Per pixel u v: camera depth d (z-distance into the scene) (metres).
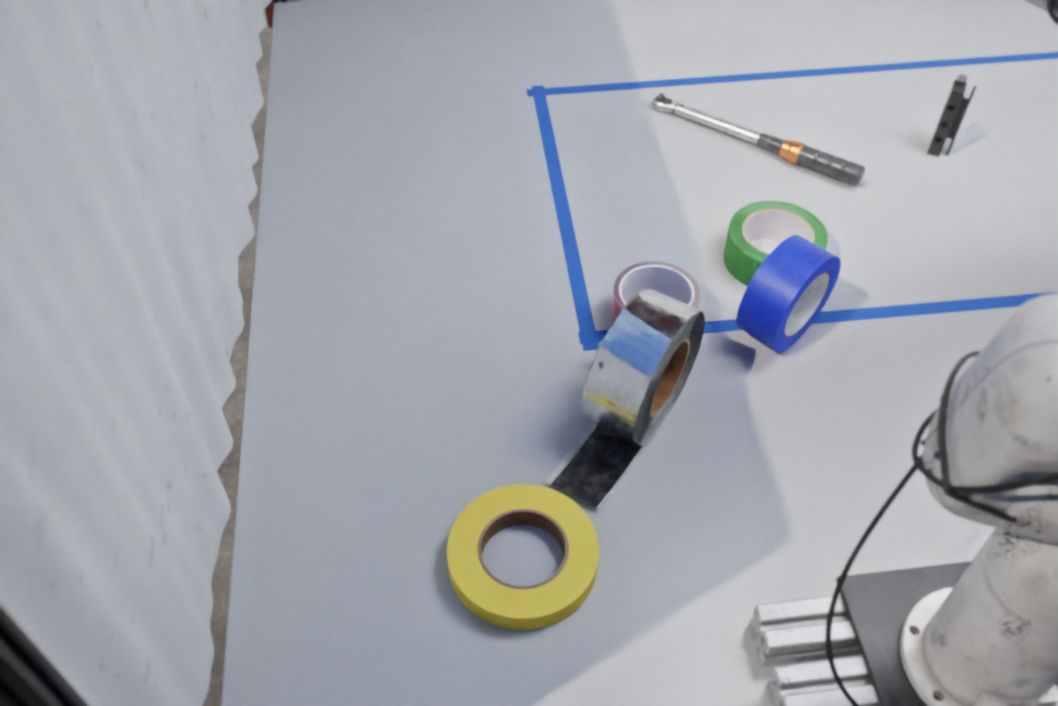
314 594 0.887
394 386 1.044
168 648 0.739
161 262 0.800
